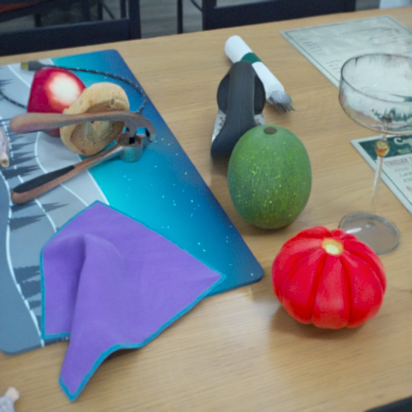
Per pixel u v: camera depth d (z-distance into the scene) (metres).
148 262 0.722
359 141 0.931
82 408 0.585
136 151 0.865
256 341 0.649
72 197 0.813
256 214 0.744
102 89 0.826
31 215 0.784
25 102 0.989
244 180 0.736
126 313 0.657
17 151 0.887
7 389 0.599
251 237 0.770
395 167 0.883
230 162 0.760
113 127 0.873
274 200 0.731
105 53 1.123
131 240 0.751
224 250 0.745
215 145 0.829
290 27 1.239
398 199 0.834
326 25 1.242
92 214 0.785
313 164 0.890
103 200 0.810
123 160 0.876
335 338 0.655
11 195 0.788
